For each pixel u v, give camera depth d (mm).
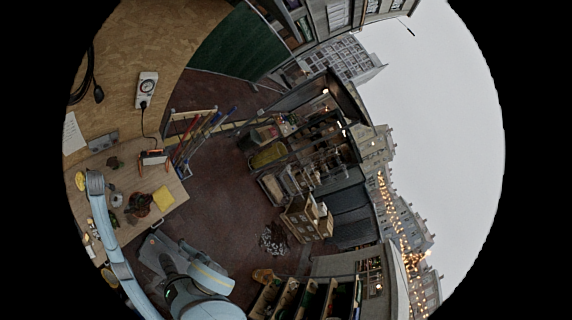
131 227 255
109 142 217
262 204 2491
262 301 1057
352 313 405
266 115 4456
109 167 239
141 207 341
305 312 730
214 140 2146
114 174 267
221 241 1403
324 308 643
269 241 2124
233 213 1837
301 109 11049
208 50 1686
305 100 3290
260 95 4774
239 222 1840
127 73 153
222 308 164
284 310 805
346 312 551
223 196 1839
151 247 502
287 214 2692
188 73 1990
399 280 862
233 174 2222
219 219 1579
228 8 230
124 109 252
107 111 148
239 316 166
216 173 1917
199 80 2249
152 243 534
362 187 4735
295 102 2936
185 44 280
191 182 1473
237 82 3671
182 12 138
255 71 3537
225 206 1780
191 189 1430
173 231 935
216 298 203
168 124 684
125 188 319
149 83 268
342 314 544
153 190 500
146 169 500
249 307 890
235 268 1285
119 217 207
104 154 212
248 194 2310
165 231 846
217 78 2847
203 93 2262
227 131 2509
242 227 1834
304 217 2562
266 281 1354
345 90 1578
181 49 288
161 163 557
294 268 2182
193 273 240
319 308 805
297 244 2740
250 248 1714
